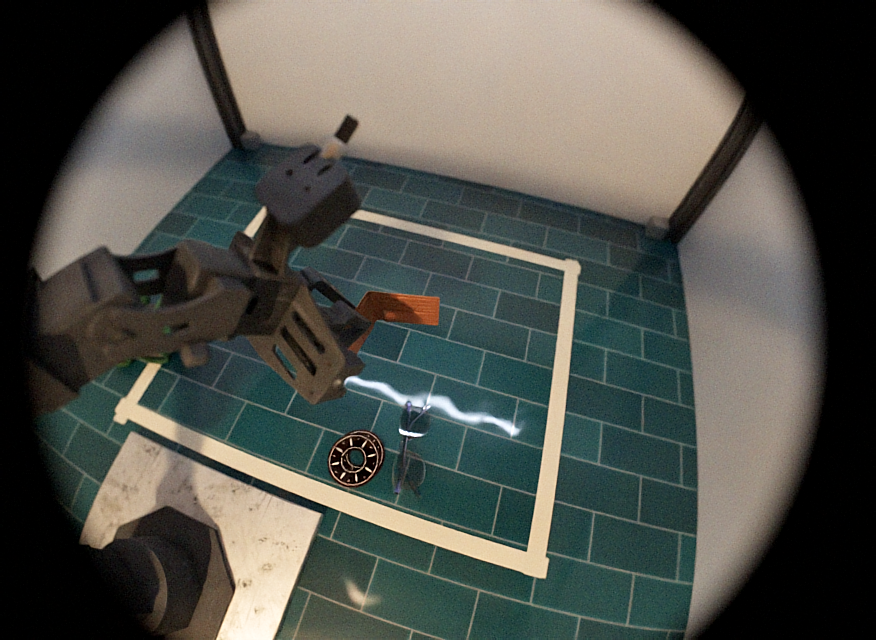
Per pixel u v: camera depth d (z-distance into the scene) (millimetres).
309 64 712
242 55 723
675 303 687
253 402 561
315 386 225
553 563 456
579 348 627
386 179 852
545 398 578
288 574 427
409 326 641
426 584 442
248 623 394
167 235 748
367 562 453
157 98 652
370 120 794
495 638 410
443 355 613
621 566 453
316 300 665
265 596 412
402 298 338
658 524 480
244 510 464
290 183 192
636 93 581
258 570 427
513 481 512
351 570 448
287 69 733
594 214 812
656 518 484
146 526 435
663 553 459
